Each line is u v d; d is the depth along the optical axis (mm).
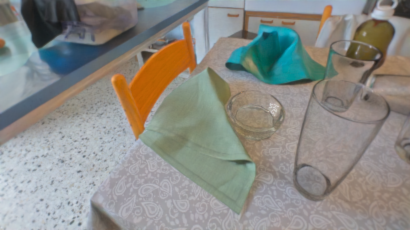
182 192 303
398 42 700
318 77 526
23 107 469
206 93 465
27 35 846
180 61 674
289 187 301
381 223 257
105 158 1372
